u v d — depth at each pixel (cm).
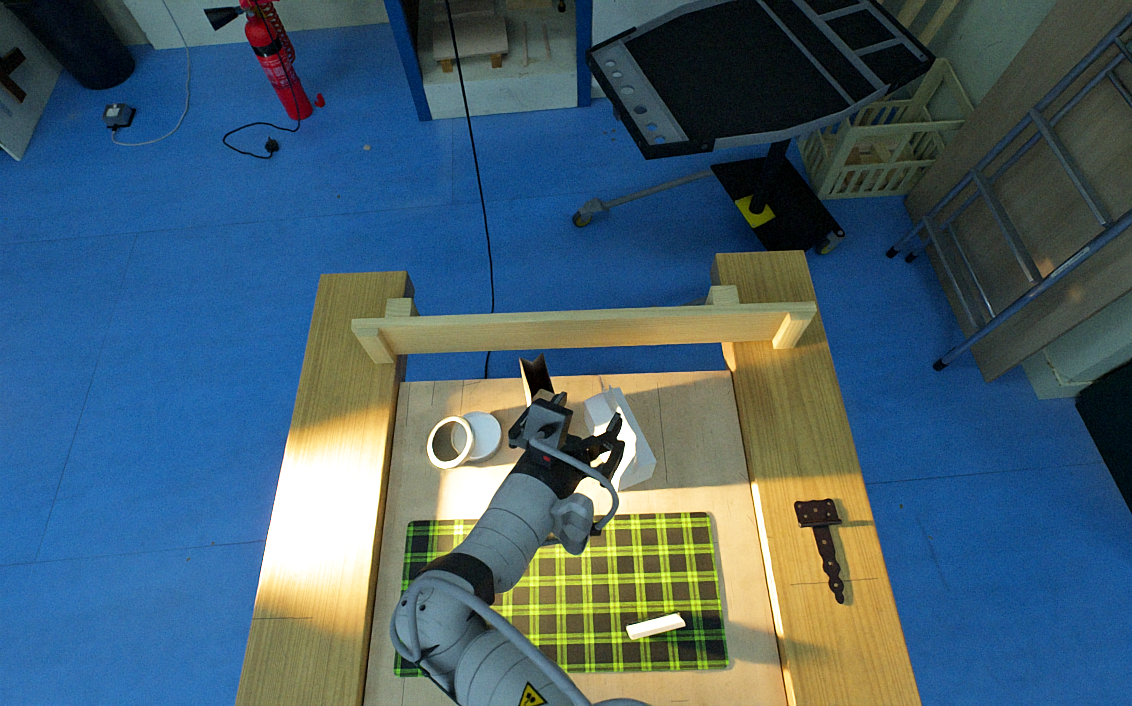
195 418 192.4
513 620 103.1
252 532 174.9
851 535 104.8
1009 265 176.1
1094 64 147.0
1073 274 156.0
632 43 158.1
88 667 160.0
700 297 206.5
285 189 236.8
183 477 183.4
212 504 179.2
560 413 61.1
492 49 236.4
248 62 273.7
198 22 271.2
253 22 219.3
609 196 229.0
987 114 180.8
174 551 173.2
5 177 245.5
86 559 173.1
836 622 98.5
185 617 164.9
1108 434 171.9
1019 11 179.8
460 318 115.1
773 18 160.7
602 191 230.3
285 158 244.6
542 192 231.2
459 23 244.8
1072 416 182.0
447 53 236.3
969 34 201.1
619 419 75.9
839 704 93.2
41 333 209.6
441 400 122.9
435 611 51.4
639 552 107.5
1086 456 176.2
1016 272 173.8
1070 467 174.9
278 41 227.7
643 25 157.9
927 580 162.2
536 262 215.9
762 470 110.7
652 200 227.3
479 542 58.5
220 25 214.1
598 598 104.2
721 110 145.4
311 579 104.7
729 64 152.9
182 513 178.3
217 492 180.9
